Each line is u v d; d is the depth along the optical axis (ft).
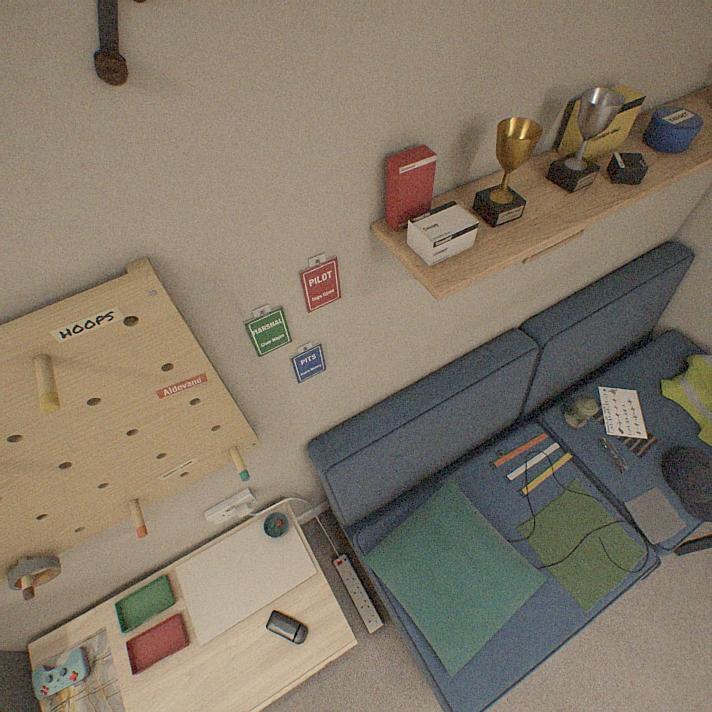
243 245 2.012
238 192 1.796
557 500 4.639
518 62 2.066
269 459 3.906
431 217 2.101
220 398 2.596
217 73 1.426
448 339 4.054
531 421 5.261
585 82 2.426
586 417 4.862
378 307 3.016
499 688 3.721
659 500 4.589
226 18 1.324
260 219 1.956
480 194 2.279
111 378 2.009
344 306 2.795
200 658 3.878
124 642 3.967
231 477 3.764
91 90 1.275
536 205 2.383
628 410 5.214
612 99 2.155
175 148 1.532
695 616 5.088
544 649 3.870
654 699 4.635
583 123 2.168
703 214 5.034
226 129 1.579
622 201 2.378
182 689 3.743
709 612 5.101
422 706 4.727
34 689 3.650
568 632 3.943
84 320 1.704
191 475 3.102
